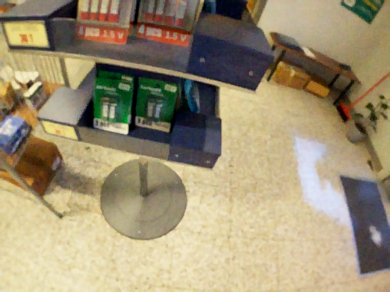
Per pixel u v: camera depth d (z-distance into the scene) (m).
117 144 0.411
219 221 1.099
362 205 1.390
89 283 0.762
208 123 0.423
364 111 2.005
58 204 0.935
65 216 0.912
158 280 0.852
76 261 0.804
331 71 2.217
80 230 0.895
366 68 1.991
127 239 0.934
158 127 0.453
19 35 0.200
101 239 0.900
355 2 1.478
